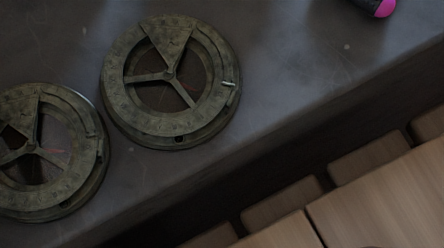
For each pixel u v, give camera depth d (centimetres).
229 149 50.8
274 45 52.3
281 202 60.0
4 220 50.0
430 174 54.0
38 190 49.4
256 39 52.5
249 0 53.1
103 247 63.5
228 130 51.0
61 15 53.2
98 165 49.8
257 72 51.9
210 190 64.8
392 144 60.9
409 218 53.3
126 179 50.5
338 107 54.7
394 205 53.6
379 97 65.5
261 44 52.4
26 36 52.9
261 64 52.0
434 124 61.1
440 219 53.3
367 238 53.1
